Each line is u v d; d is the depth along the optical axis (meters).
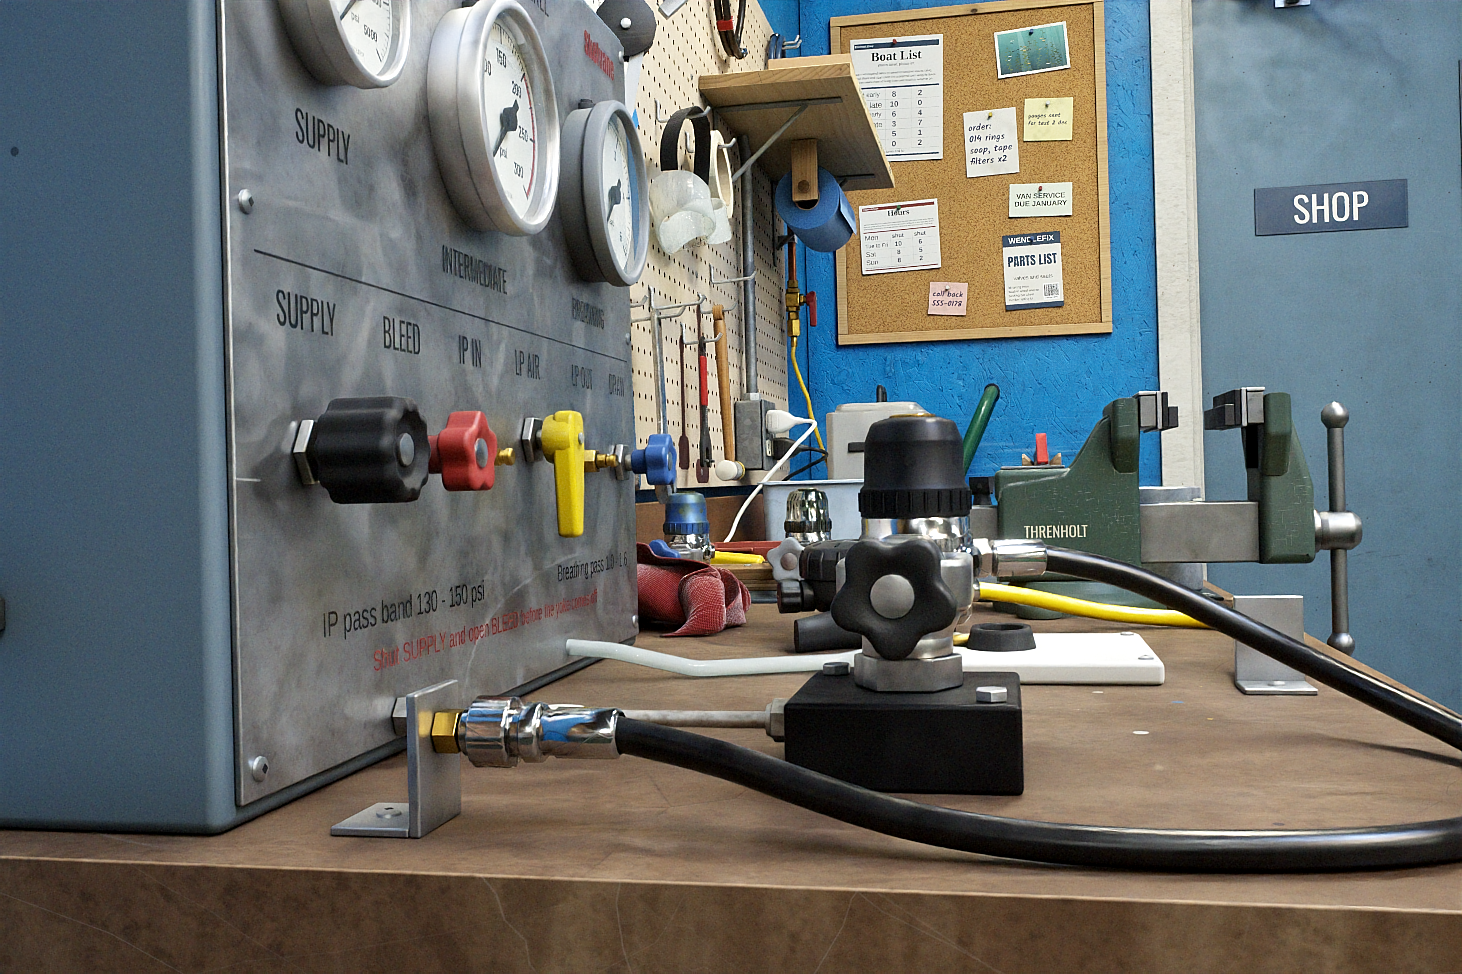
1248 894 0.334
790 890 0.351
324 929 0.378
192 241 0.414
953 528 0.529
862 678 0.485
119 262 0.419
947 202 2.893
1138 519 1.004
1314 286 2.821
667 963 0.358
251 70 0.435
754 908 0.353
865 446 0.544
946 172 2.893
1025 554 0.544
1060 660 0.674
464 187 0.584
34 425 0.426
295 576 0.454
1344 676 0.518
